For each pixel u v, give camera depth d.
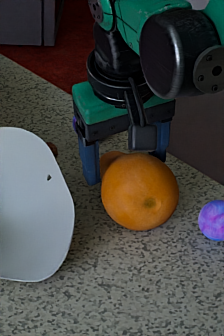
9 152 0.629
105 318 0.542
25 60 2.680
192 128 1.362
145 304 0.558
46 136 0.766
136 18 0.453
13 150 0.629
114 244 0.619
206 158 1.396
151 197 0.601
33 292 0.563
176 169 0.724
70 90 2.485
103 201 0.618
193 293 0.570
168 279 0.584
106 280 0.579
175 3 0.442
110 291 0.568
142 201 0.599
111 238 0.626
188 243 0.625
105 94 0.545
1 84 0.866
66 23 3.014
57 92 0.854
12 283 0.570
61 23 3.012
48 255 0.579
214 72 0.410
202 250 0.617
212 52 0.402
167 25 0.404
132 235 0.631
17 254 0.589
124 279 0.581
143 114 0.510
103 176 0.627
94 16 0.506
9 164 0.627
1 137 0.634
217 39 0.412
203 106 1.336
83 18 3.071
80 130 0.590
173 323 0.541
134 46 0.474
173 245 0.621
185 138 1.375
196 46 0.403
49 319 0.538
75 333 0.527
